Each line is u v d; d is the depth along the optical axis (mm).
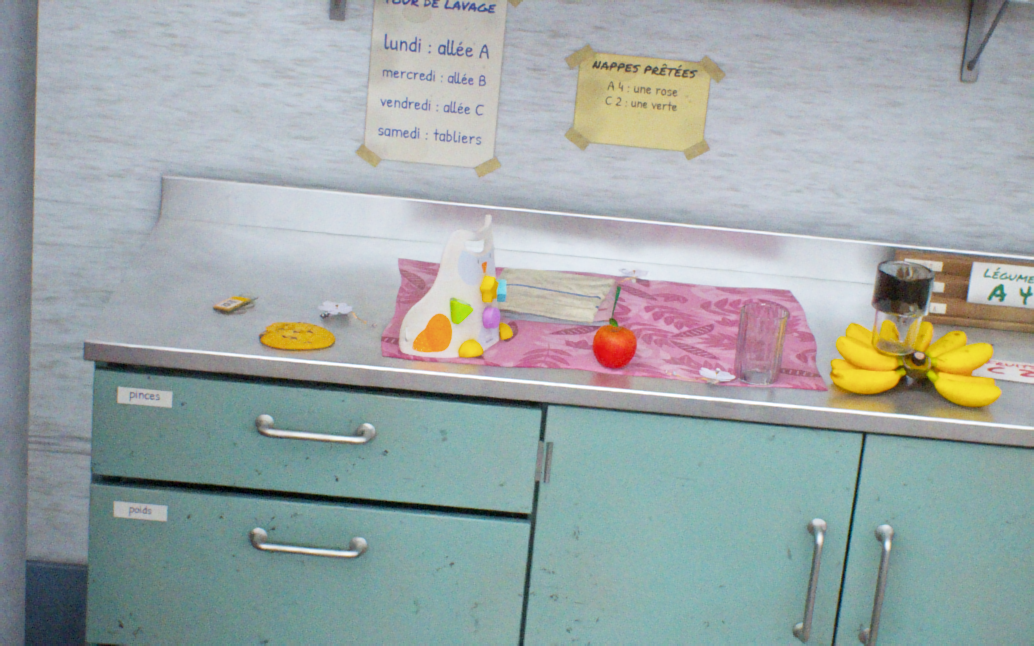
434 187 3548
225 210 3529
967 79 3475
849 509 3055
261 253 3407
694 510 3058
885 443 3023
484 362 3037
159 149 3533
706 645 3123
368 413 3018
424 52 3477
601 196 3549
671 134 3514
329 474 3047
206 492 3067
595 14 3456
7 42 2352
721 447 3027
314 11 3459
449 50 3475
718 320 3305
